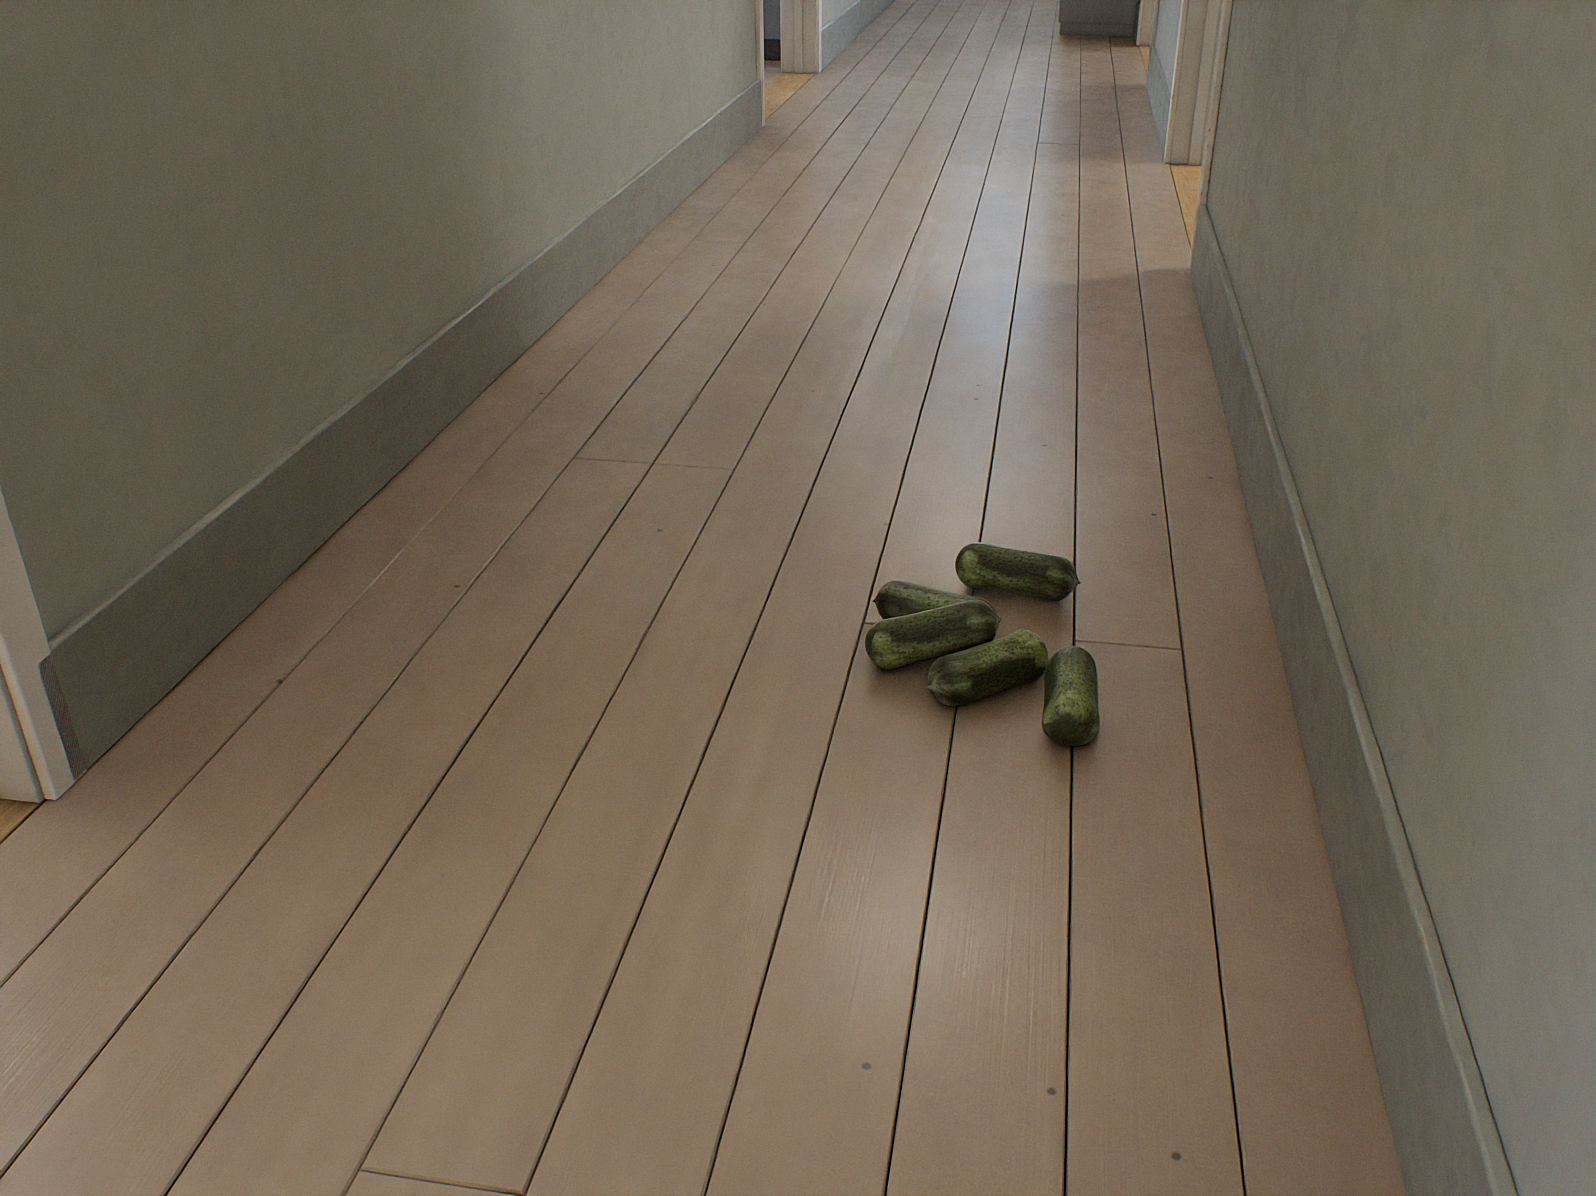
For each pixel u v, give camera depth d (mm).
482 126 2201
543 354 2422
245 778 1349
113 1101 1006
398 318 1969
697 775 1353
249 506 1605
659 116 3171
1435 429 1065
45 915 1179
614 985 1109
